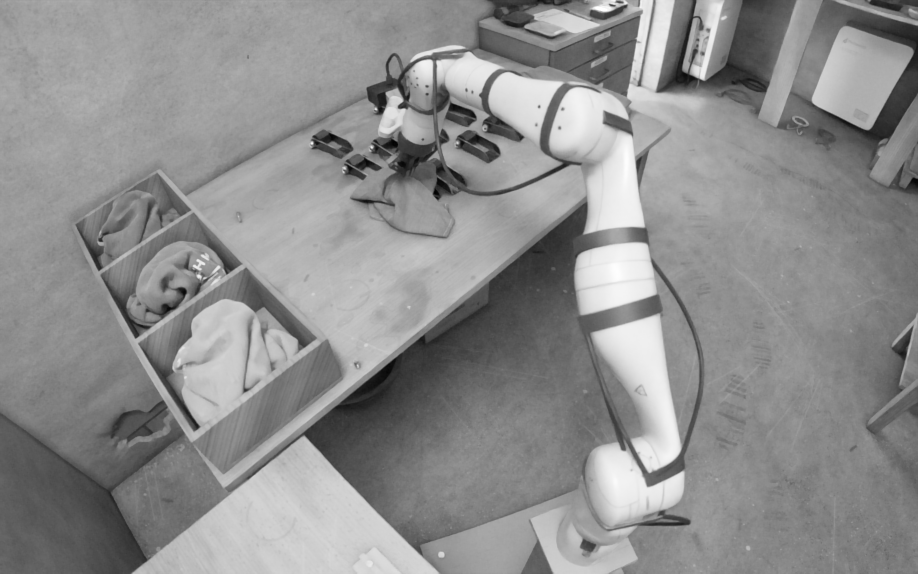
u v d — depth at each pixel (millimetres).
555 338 1885
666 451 535
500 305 1993
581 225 2276
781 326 1880
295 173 1244
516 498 1505
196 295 891
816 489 1433
